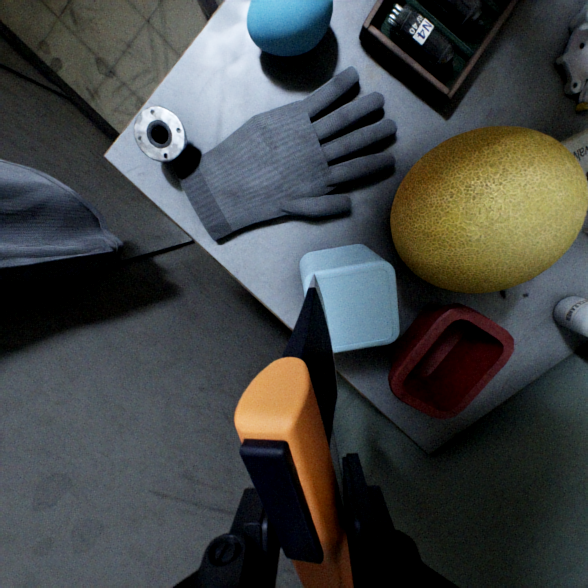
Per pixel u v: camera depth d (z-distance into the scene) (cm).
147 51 94.0
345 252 30.1
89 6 90.3
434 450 42.9
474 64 27.1
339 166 29.7
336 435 63.0
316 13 23.3
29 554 18.8
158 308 47.9
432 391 35.4
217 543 8.5
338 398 72.6
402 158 31.3
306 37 24.5
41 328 30.3
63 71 95.0
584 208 20.1
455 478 38.8
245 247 33.6
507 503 32.9
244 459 7.9
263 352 65.7
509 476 34.6
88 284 39.9
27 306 30.9
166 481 28.8
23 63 82.0
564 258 34.9
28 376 26.2
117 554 22.1
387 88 29.3
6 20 90.8
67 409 26.7
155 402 34.4
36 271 27.8
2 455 21.2
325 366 14.5
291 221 32.9
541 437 35.1
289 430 7.7
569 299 35.5
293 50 25.5
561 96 29.9
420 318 34.8
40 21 91.1
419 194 22.8
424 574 7.2
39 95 74.2
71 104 87.9
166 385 37.5
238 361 54.9
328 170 29.7
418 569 7.3
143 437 30.2
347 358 38.1
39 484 21.6
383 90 29.4
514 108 30.1
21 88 69.0
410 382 34.6
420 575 7.2
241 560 7.8
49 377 27.5
